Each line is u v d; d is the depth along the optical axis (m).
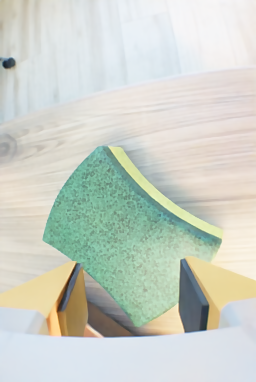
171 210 0.142
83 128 0.175
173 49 0.849
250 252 0.142
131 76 0.922
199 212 0.152
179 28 0.828
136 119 0.160
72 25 0.990
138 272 0.141
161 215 0.133
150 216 0.135
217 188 0.147
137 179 0.150
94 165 0.144
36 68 1.083
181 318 0.088
